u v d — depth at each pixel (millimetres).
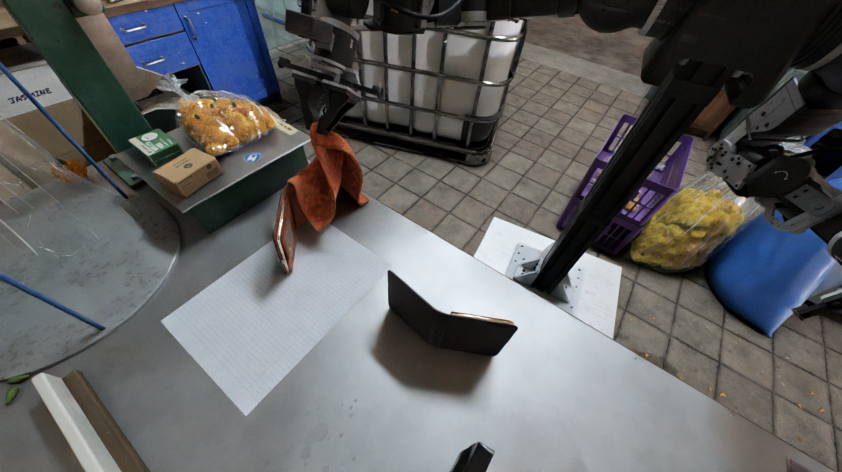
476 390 422
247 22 1928
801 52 363
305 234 572
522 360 451
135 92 588
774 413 1194
